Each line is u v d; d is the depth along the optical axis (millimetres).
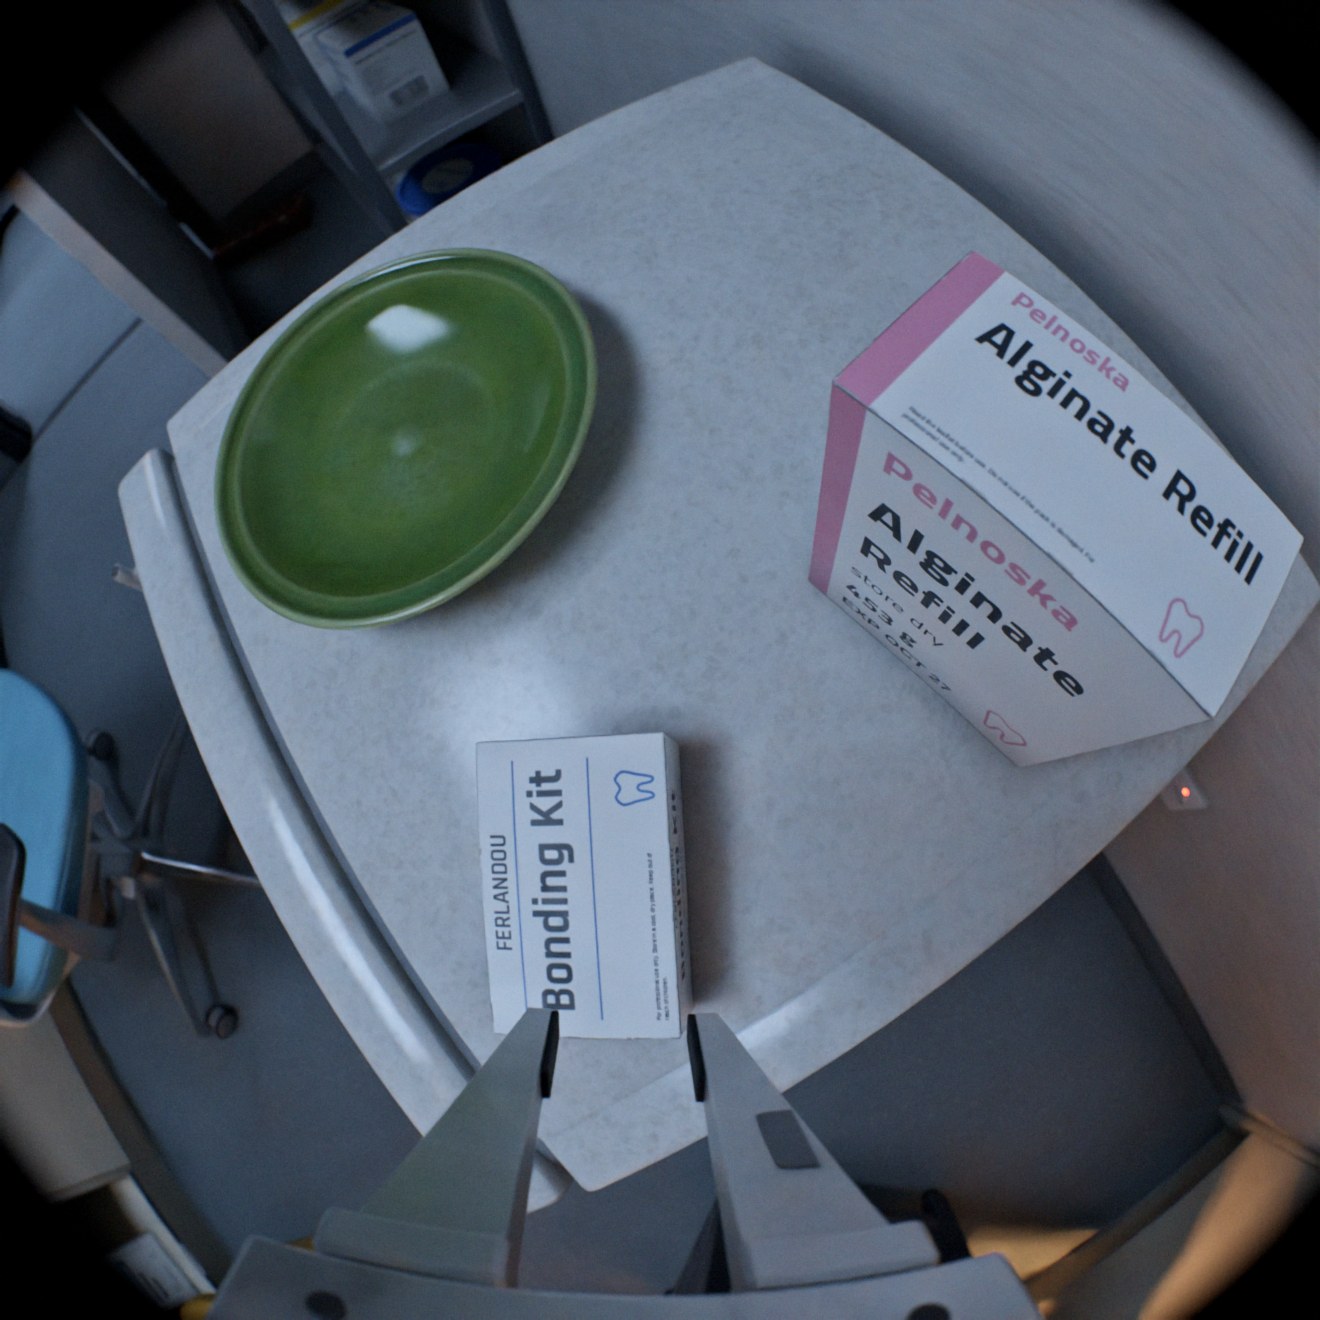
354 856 347
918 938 311
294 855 354
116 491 1468
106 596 1408
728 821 331
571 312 342
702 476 363
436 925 336
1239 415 338
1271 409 308
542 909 283
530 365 359
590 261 398
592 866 284
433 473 366
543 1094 156
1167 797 694
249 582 333
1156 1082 977
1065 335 177
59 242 672
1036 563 175
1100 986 1035
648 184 408
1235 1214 638
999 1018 1049
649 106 427
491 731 351
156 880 1123
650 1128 306
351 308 370
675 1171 1056
